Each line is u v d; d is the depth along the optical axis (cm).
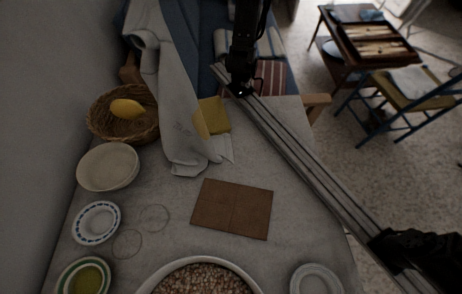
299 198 45.2
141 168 49.3
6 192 32.9
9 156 33.7
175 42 84.9
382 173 132.2
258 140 53.1
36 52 39.9
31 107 38.1
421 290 34.0
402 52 129.5
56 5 45.6
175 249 40.2
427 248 26.2
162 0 77.6
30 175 37.1
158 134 51.8
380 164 135.5
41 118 40.0
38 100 39.6
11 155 34.0
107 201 42.9
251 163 49.7
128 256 39.6
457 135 146.8
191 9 124.5
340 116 156.7
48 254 39.7
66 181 45.2
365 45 133.6
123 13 58.5
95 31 59.3
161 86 29.1
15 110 35.2
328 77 179.3
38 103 39.6
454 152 139.6
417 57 125.3
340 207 41.1
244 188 46.0
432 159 137.1
